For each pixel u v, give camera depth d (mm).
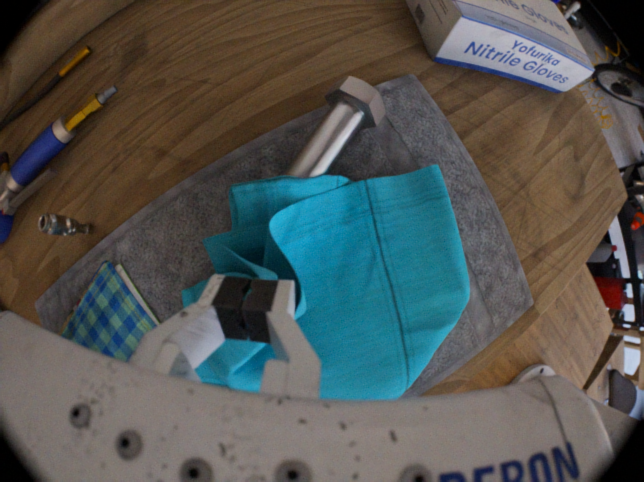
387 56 194
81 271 170
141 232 174
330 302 166
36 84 181
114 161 180
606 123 1212
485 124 194
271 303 78
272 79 189
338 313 164
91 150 180
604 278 873
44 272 172
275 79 189
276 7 194
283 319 73
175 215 176
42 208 175
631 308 1133
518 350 250
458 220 183
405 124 186
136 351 56
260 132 186
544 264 190
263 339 84
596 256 869
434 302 163
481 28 139
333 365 151
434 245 169
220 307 76
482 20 131
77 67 184
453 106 194
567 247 192
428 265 169
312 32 193
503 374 248
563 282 190
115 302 166
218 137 184
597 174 200
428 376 176
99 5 161
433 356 177
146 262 173
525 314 186
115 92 175
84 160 179
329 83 190
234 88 187
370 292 168
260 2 194
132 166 181
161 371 53
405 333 161
